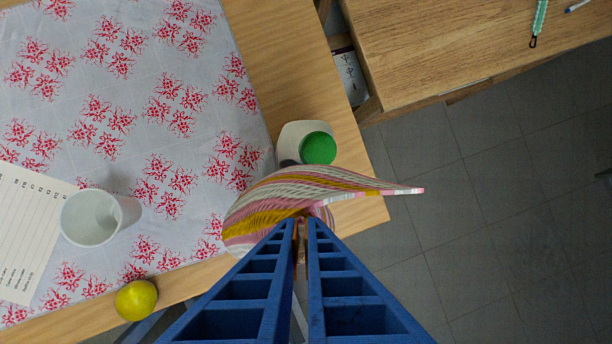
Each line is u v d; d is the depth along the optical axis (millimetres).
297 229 108
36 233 514
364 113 746
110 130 537
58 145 526
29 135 522
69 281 518
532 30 640
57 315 514
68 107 531
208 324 52
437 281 1384
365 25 602
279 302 53
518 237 1440
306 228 102
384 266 1359
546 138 1483
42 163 522
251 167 561
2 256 506
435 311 1375
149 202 539
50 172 522
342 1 612
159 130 547
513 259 1432
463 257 1404
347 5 600
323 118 583
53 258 516
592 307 1466
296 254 95
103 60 542
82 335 516
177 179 546
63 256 518
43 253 514
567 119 1503
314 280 61
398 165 1390
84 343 1204
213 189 552
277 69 578
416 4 617
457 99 1345
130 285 477
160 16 557
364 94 1074
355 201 582
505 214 1438
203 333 52
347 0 600
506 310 1415
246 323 52
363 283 62
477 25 630
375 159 1379
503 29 637
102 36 543
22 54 527
